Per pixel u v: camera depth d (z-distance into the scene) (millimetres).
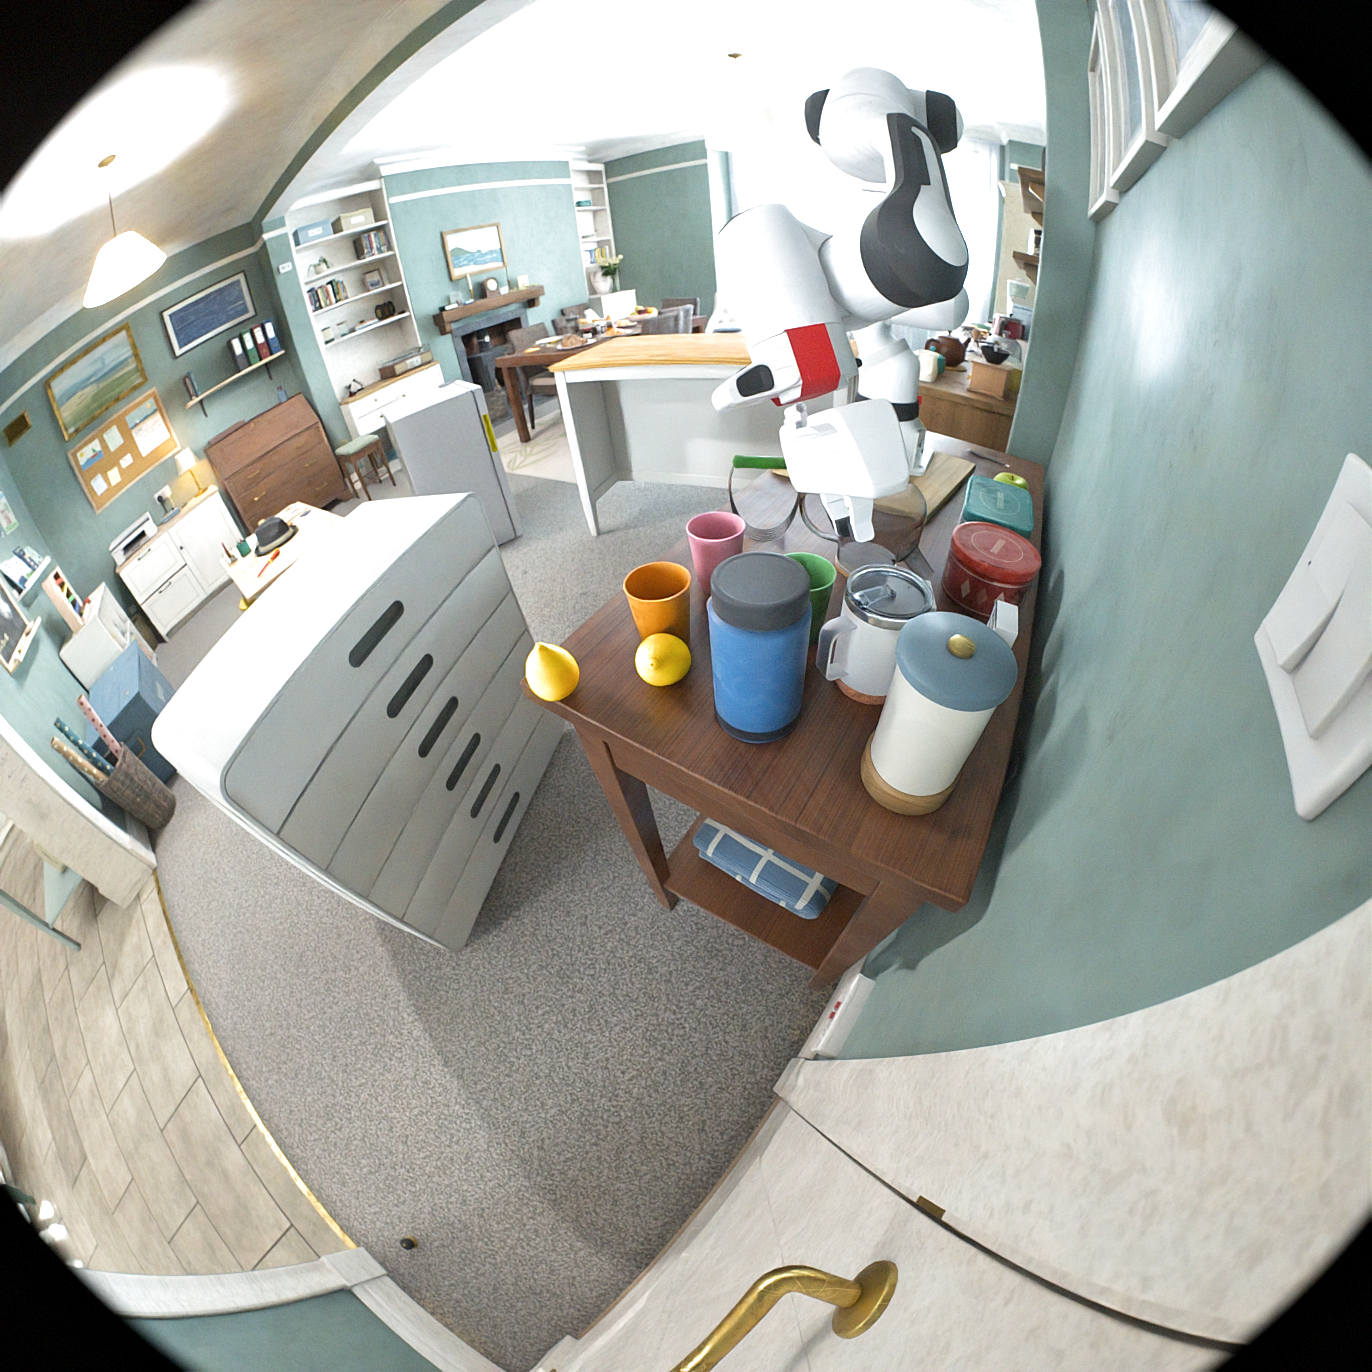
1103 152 332
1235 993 59
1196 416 192
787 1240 253
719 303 4348
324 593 779
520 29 832
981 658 323
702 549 599
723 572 405
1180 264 180
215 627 2428
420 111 1431
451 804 1083
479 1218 663
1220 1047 53
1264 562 118
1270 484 112
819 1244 204
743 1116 863
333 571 832
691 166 3447
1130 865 174
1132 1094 74
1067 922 213
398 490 3374
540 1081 928
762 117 1650
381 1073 901
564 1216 691
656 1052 979
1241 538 139
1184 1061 63
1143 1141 59
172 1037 806
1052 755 378
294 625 722
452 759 1075
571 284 4422
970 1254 91
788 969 1097
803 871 980
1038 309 765
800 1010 1025
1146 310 286
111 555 1990
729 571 405
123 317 1229
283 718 622
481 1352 360
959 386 1340
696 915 1211
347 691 753
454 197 2795
